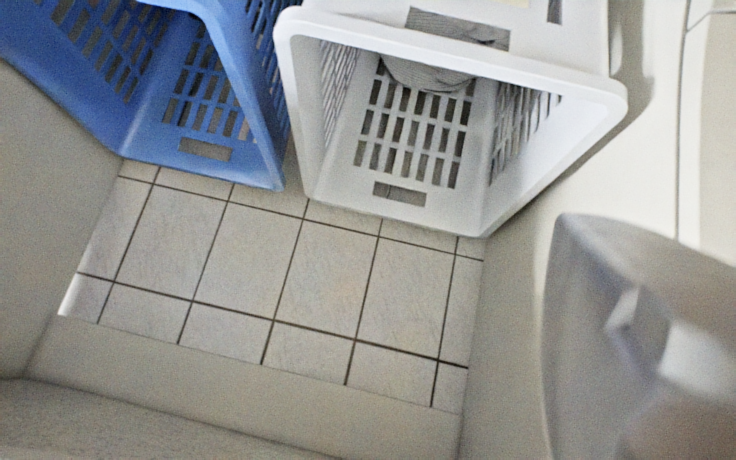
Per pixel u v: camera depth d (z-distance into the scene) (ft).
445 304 2.670
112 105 2.417
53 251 2.401
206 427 2.253
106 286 2.636
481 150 2.647
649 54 1.330
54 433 1.540
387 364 2.552
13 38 1.810
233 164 2.577
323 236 2.774
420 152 2.629
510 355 1.920
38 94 2.083
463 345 2.601
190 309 2.614
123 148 2.590
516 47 1.303
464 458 2.230
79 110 2.193
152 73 2.686
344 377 2.523
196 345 2.550
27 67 1.878
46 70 1.959
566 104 1.605
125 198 2.807
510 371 1.877
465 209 2.550
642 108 1.295
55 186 2.308
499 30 1.890
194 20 2.838
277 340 2.573
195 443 1.862
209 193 2.838
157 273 2.668
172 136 2.623
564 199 1.723
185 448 1.740
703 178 1.006
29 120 2.065
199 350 2.465
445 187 2.579
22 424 1.590
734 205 0.988
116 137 2.523
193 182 2.857
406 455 2.338
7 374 2.313
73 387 2.382
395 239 2.787
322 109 2.079
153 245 2.721
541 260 1.814
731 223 0.974
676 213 1.050
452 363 2.571
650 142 1.214
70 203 2.448
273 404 2.392
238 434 2.281
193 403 2.380
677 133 1.117
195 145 2.936
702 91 1.077
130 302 2.610
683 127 1.099
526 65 1.225
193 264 2.691
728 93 1.076
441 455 2.344
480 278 2.727
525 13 1.353
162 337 2.556
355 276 2.702
